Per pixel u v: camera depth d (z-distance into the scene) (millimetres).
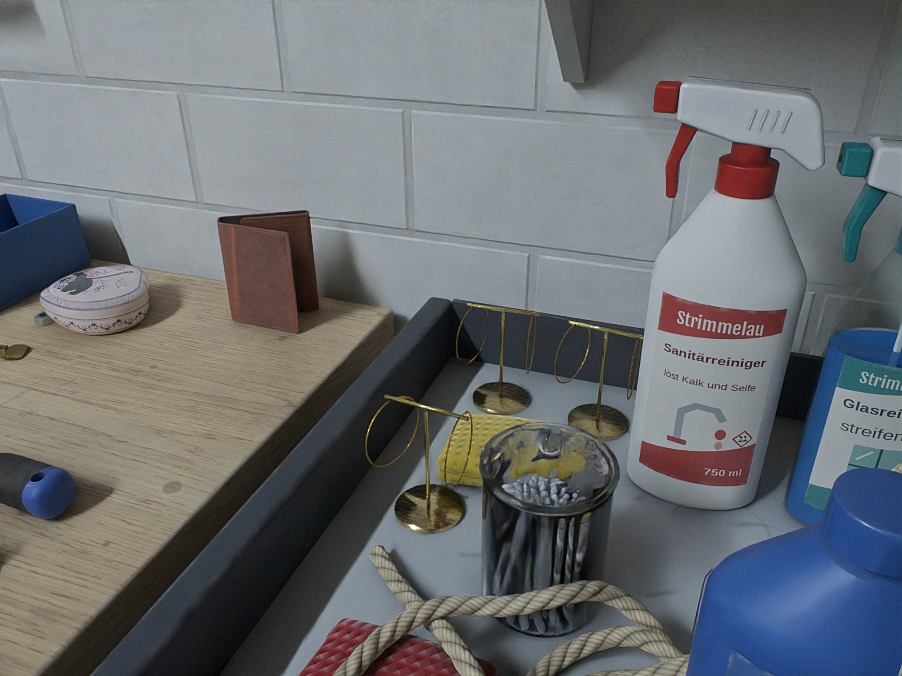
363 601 471
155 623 384
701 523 529
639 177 647
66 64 804
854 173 418
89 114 824
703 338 477
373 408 571
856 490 258
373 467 586
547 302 734
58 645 421
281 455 611
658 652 401
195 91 765
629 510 541
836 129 578
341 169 746
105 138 832
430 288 774
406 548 511
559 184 675
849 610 254
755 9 560
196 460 563
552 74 633
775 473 576
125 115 808
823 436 490
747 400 491
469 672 382
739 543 512
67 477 507
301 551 497
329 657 403
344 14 672
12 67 832
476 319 702
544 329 682
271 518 454
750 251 448
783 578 269
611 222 674
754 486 535
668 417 516
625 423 627
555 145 660
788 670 265
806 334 661
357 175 743
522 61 637
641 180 648
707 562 498
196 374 669
